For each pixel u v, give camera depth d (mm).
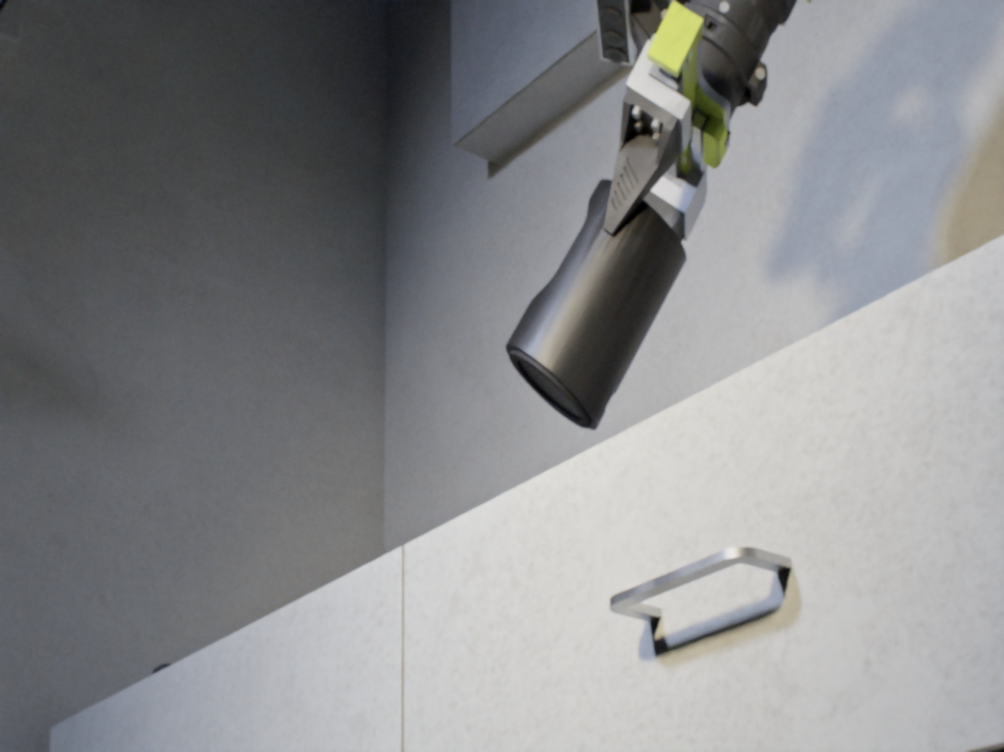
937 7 1335
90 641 1615
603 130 1666
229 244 1829
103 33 1789
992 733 715
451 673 1044
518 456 1691
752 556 810
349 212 1949
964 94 1298
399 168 1977
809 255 1405
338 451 1858
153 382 1727
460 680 1035
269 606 1753
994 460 738
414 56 1992
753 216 1468
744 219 1477
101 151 1753
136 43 1813
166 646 1665
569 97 1700
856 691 779
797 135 1440
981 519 738
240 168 1863
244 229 1847
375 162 1993
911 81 1344
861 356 811
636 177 1021
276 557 1773
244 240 1844
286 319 1855
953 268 774
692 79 1030
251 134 1884
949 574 747
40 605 1591
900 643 763
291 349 1850
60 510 1627
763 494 850
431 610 1073
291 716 1194
